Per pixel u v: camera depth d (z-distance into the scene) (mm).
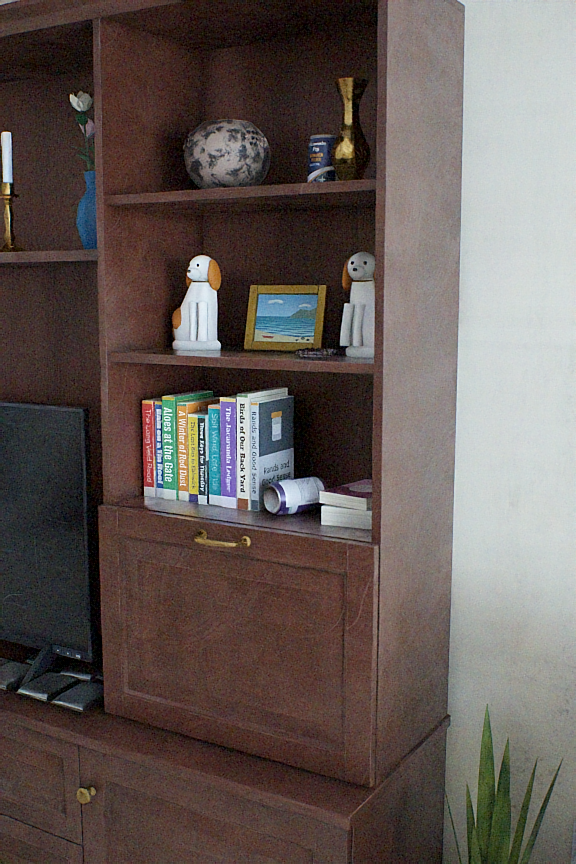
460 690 2016
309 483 1841
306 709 1732
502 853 1725
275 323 1916
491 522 1935
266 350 1916
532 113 1791
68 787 1946
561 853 1945
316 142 1858
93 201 2039
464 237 1889
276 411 1900
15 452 2147
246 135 1827
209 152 1822
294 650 1729
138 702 1936
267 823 1697
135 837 1869
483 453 1926
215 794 1750
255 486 1867
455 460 1958
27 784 2011
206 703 1854
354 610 1654
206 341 1952
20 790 2031
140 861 1871
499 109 1822
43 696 2035
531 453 1876
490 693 1982
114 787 1890
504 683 1964
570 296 1799
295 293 1892
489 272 1873
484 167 1851
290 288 1897
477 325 1899
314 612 1697
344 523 1745
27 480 2138
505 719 1972
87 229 2047
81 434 2039
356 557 1639
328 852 1638
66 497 2084
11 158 2159
